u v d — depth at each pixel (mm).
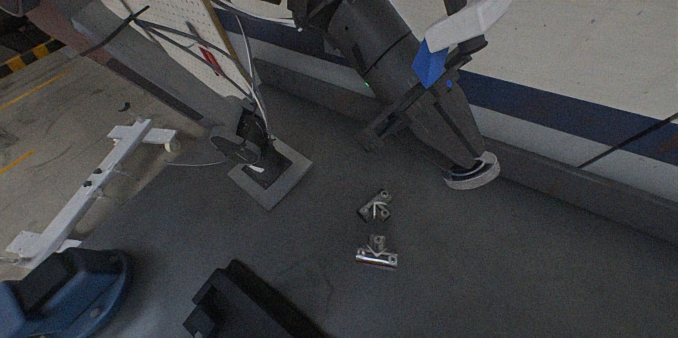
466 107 203
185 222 458
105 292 380
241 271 385
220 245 426
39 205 1608
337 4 187
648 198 325
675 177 307
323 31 218
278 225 436
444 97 197
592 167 359
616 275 343
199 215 464
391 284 364
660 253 353
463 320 331
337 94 530
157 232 452
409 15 334
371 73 188
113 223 472
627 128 294
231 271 387
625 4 219
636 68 248
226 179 507
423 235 401
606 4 225
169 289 392
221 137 322
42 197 1645
